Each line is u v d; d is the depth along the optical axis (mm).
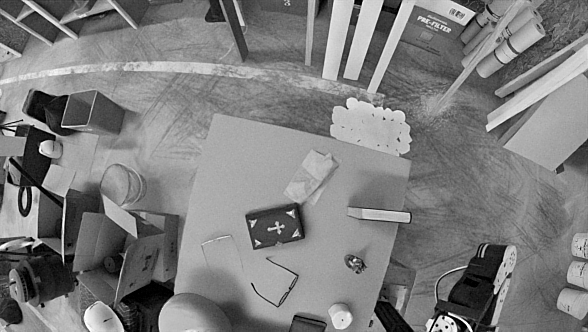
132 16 1528
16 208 1571
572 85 893
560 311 1502
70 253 1246
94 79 1633
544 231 1551
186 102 1608
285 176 829
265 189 827
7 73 1694
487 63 1463
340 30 1179
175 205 1571
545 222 1555
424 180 1576
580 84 847
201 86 1614
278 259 815
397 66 1619
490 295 330
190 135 1595
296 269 813
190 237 819
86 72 1639
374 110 1600
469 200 1568
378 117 1597
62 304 1520
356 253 815
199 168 831
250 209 823
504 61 1304
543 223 1555
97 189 1578
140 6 1556
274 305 769
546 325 1497
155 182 1579
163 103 1610
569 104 1011
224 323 656
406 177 828
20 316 1451
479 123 1598
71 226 1259
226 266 813
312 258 815
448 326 318
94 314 900
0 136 871
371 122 1595
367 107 1600
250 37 1634
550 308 1508
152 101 1612
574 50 701
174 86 1616
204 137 1594
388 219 612
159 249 1351
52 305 1516
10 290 1510
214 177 829
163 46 1639
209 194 826
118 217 1053
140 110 1609
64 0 1203
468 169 1580
